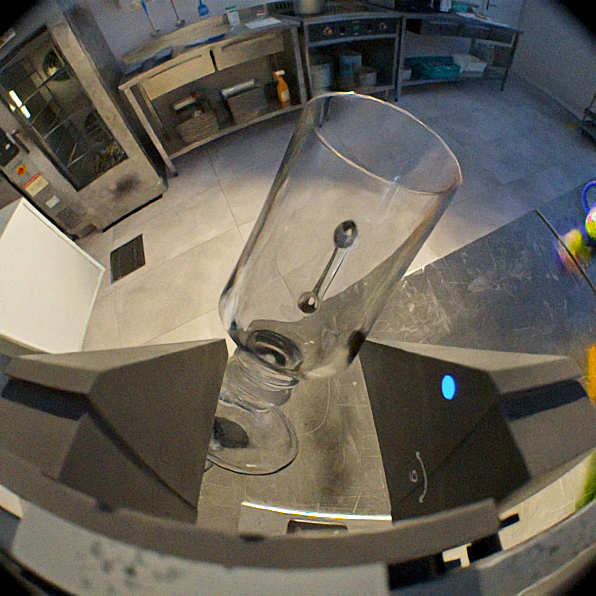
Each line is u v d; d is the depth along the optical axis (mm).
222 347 120
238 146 1962
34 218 1031
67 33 612
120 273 1613
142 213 1806
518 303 365
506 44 2095
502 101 2035
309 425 342
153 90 1252
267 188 1713
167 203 1801
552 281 369
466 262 405
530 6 1387
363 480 304
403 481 66
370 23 1294
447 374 51
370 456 316
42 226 1095
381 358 97
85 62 812
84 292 1470
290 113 2089
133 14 1074
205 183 1825
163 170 1890
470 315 371
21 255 973
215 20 1379
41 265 1117
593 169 1556
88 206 1569
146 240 1684
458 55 2004
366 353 118
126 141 1354
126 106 1345
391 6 1294
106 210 1683
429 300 389
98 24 994
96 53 923
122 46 1261
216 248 1567
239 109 1747
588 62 1271
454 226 1439
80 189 1431
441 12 1362
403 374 75
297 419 347
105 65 1057
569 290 357
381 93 2129
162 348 74
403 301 394
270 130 2004
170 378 65
